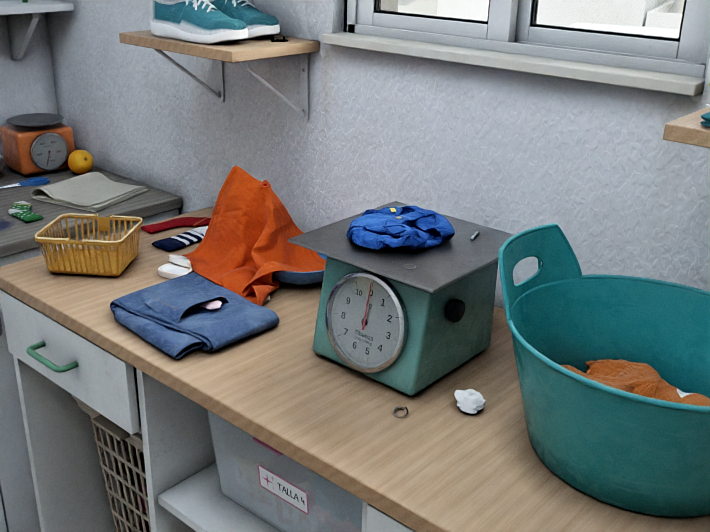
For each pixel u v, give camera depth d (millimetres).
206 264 1586
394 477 994
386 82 1484
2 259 1696
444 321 1162
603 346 1156
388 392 1176
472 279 1191
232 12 1566
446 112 1415
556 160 1300
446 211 1475
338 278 1220
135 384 1333
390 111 1497
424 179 1488
